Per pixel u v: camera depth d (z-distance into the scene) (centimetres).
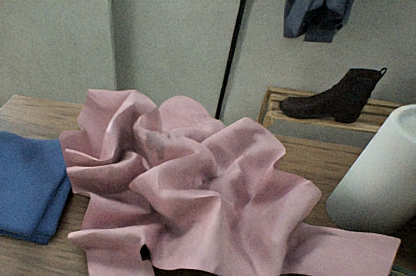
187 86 149.4
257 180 33.2
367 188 27.5
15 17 133.1
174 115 42.2
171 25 130.5
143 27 134.5
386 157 25.2
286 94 132.6
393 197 26.2
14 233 32.1
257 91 141.1
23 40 140.4
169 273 29.1
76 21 126.5
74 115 46.1
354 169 29.0
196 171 29.7
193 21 126.8
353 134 143.2
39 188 34.8
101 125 36.7
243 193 32.3
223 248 24.2
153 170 27.0
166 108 42.7
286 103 119.4
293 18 104.1
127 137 32.7
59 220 33.4
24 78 156.8
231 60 131.6
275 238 26.4
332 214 32.2
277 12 116.0
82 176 30.3
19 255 30.7
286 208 27.0
